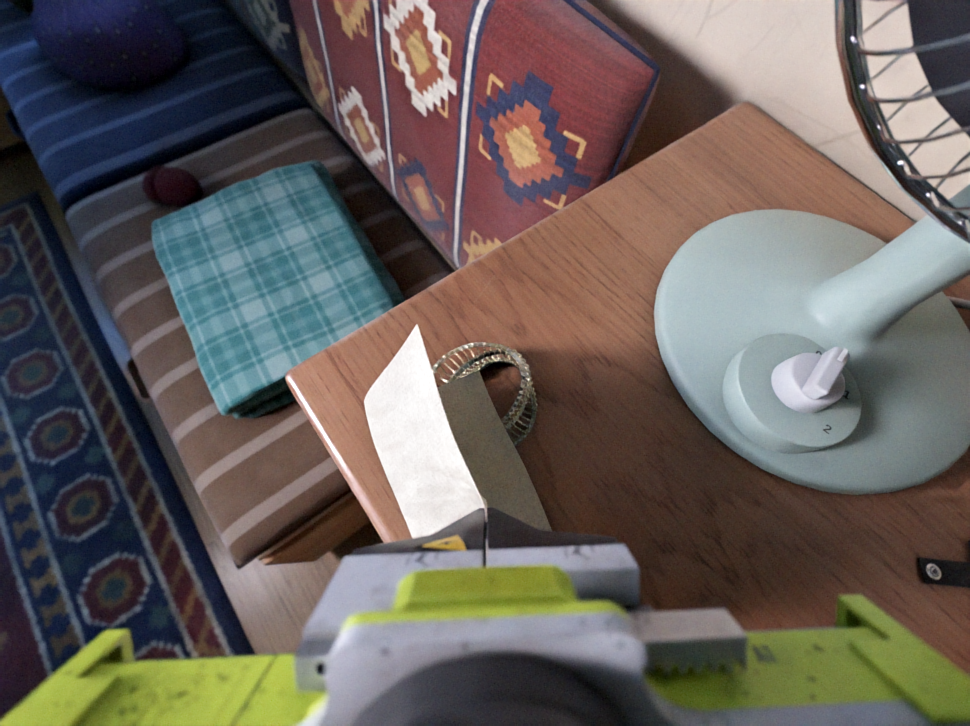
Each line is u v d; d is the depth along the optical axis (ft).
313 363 0.923
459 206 2.033
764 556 0.807
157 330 2.379
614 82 1.200
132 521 3.228
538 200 1.614
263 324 2.120
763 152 1.231
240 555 2.049
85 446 3.426
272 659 0.316
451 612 0.260
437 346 0.950
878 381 0.837
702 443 0.888
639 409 0.911
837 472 0.817
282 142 2.962
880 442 0.823
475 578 0.281
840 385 0.762
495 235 1.946
